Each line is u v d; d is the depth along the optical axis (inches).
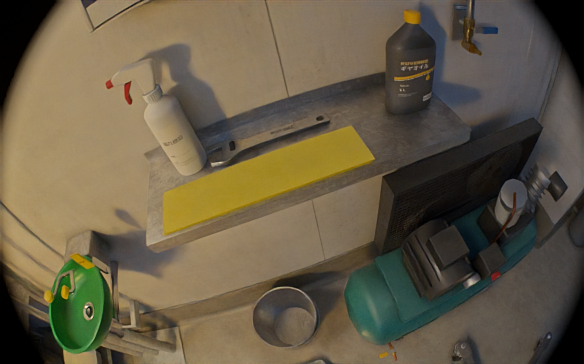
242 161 21.05
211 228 18.62
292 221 37.52
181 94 19.64
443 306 35.12
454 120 20.11
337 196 36.29
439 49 22.65
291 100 23.27
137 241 31.01
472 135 35.59
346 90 24.01
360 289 37.50
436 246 28.23
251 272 45.77
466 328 44.01
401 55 16.88
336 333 50.12
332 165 18.99
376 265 39.06
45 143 16.74
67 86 14.56
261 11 16.58
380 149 19.47
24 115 13.66
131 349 47.15
